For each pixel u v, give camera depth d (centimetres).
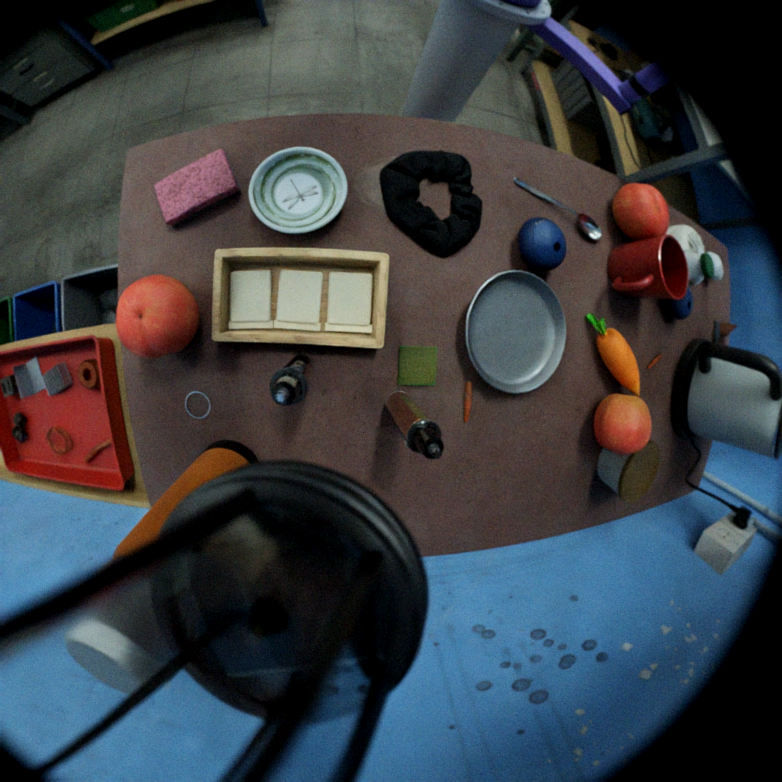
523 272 27.0
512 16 13.4
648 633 16.6
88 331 46.2
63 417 50.1
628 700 10.9
